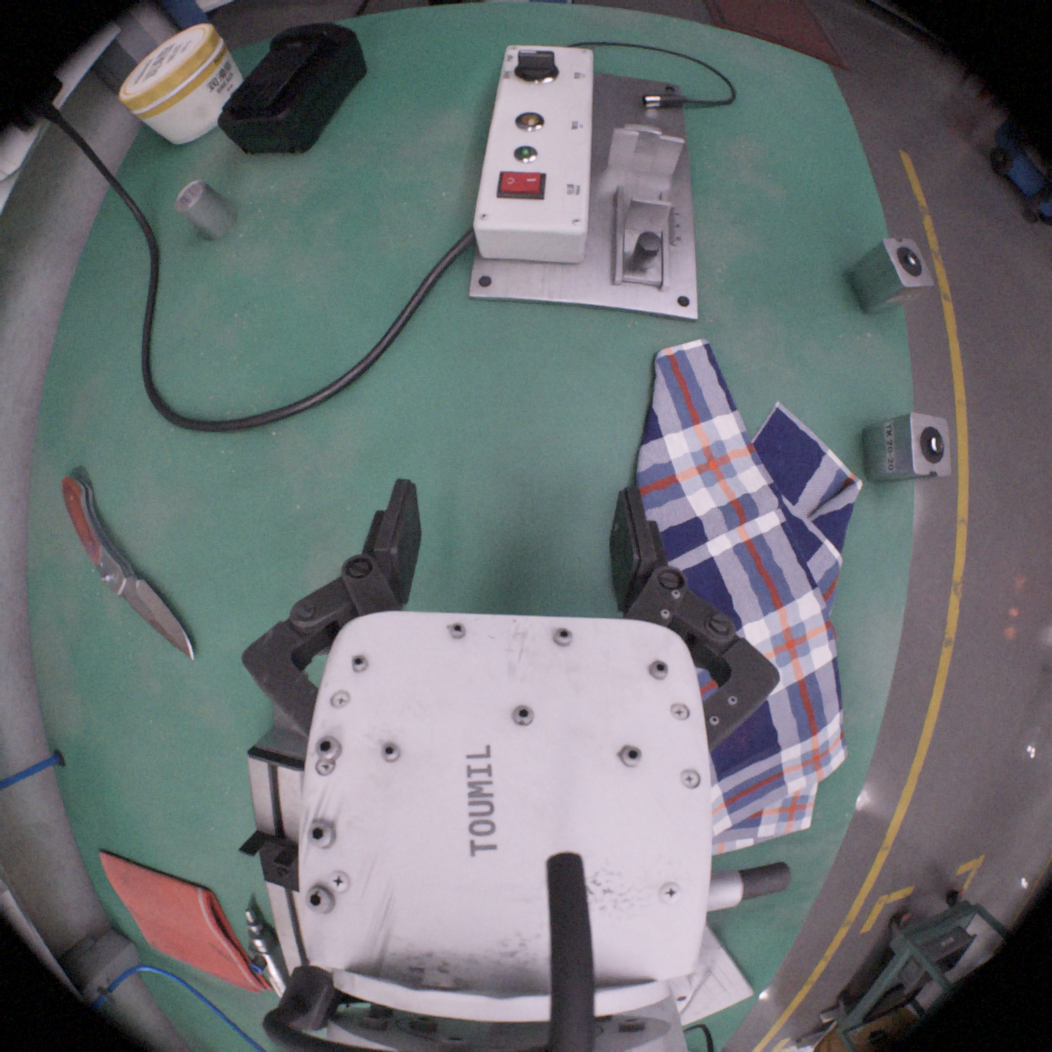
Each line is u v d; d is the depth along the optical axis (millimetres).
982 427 1031
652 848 87
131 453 294
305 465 286
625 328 277
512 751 103
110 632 295
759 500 259
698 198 274
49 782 307
